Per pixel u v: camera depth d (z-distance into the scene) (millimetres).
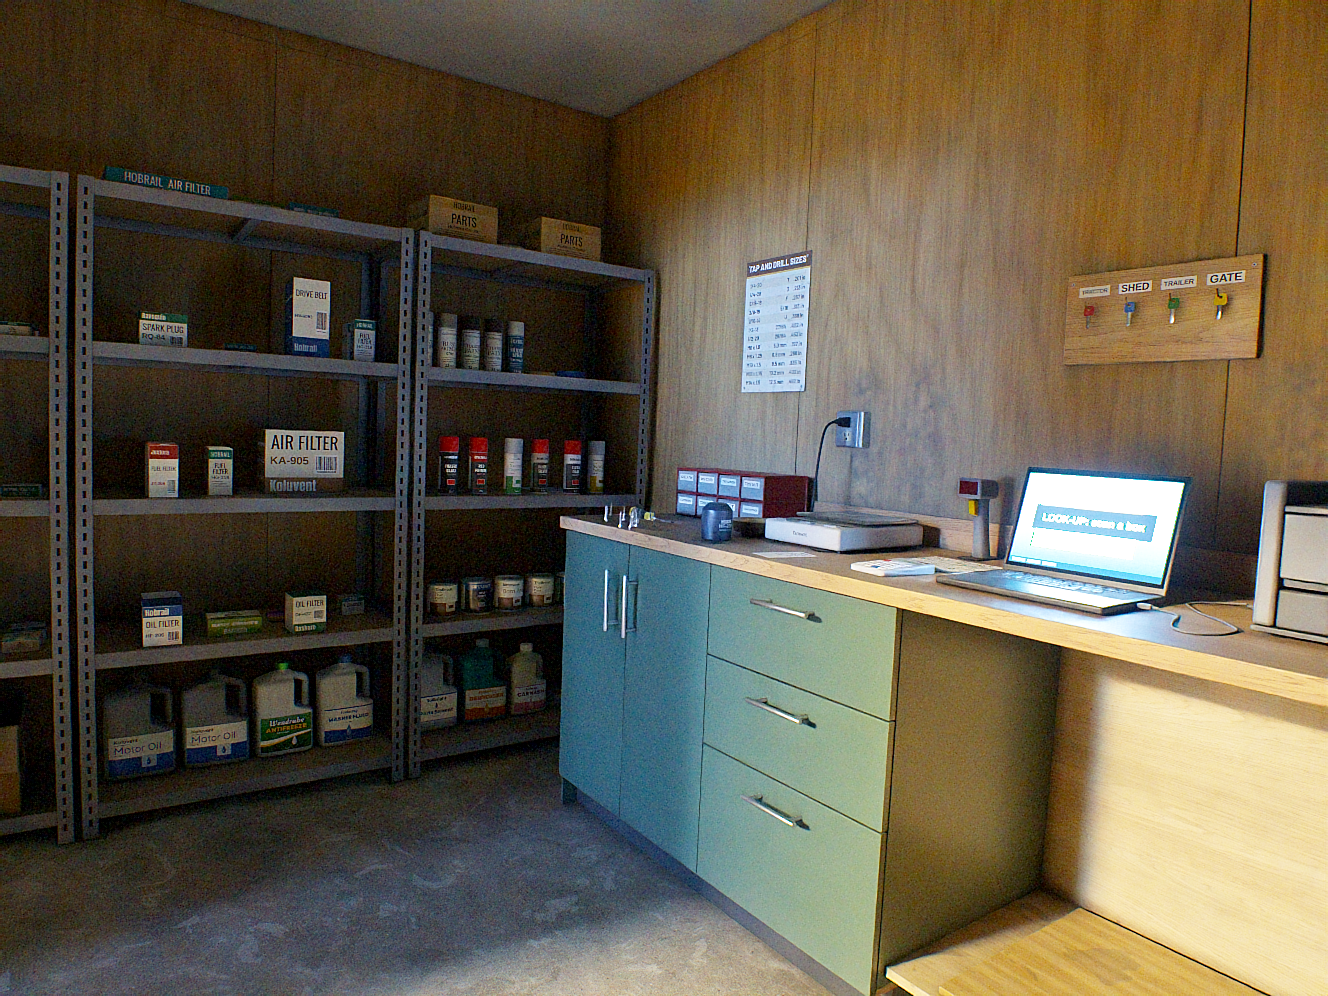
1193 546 1716
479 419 3337
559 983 1802
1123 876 1808
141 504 2307
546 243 3065
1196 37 1694
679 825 2143
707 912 2104
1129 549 1560
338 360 2581
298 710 2738
